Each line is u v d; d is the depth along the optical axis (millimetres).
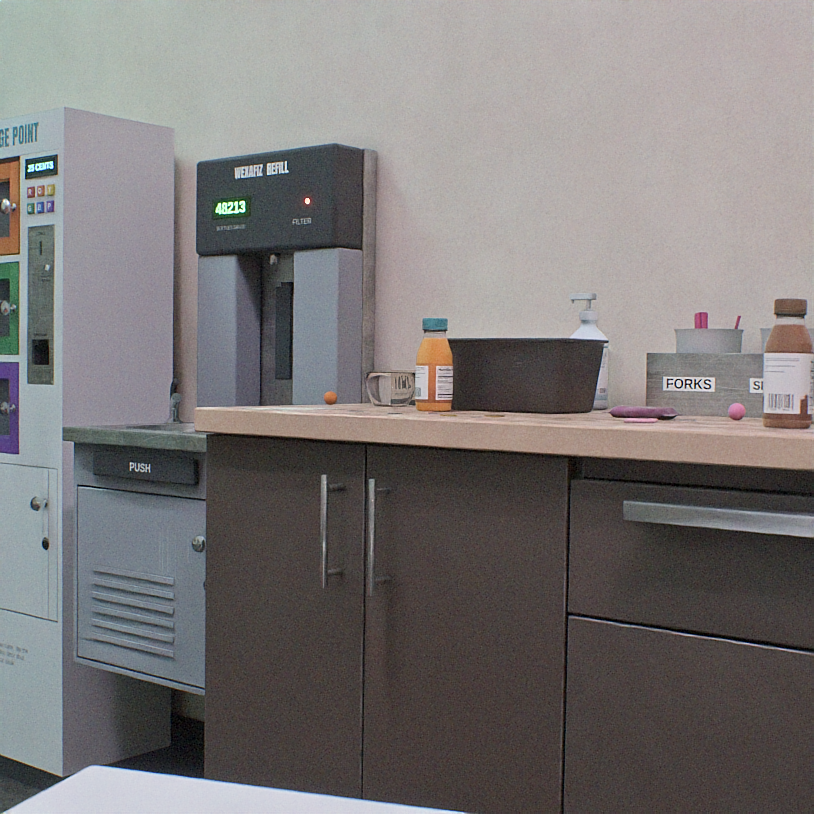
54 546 2738
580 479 1633
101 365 2788
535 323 2376
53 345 2725
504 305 2419
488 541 1722
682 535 1539
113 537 2499
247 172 2666
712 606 1516
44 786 2817
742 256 2114
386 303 2603
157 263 2903
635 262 2241
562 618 1650
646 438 1540
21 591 2820
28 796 2782
